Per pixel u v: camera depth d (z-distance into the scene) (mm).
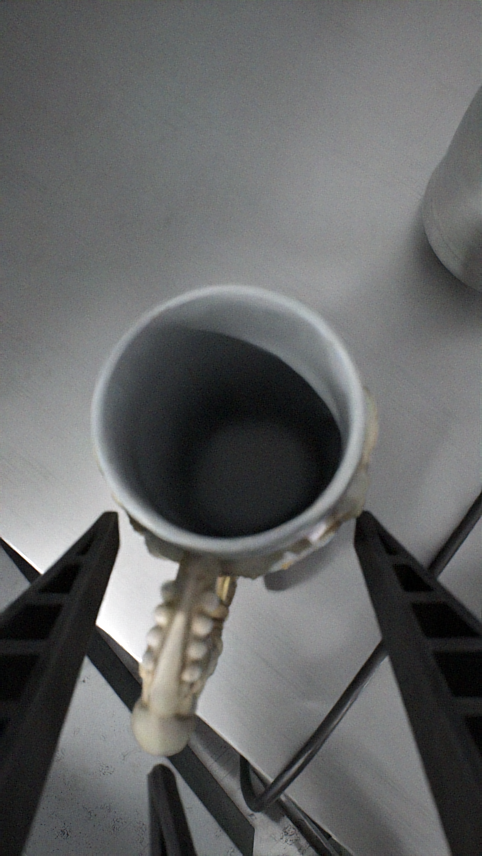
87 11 342
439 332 296
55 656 114
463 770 91
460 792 93
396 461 286
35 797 103
